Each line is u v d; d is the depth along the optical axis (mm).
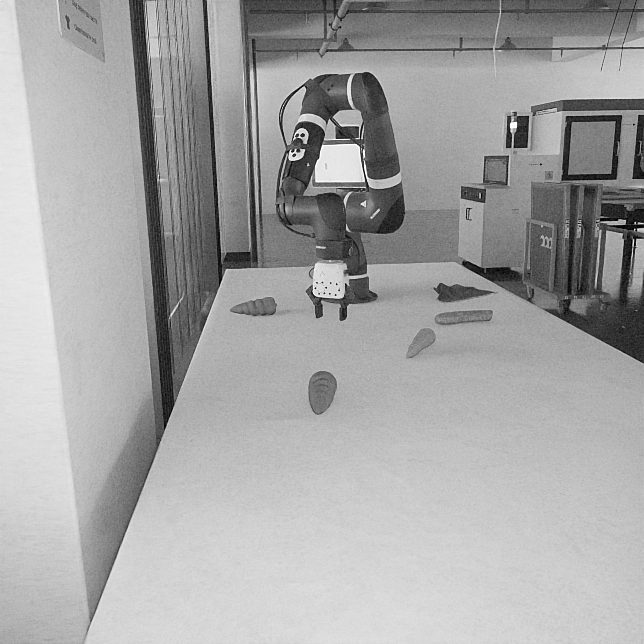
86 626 937
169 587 767
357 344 1757
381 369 1545
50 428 862
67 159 915
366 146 1966
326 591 755
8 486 876
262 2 11617
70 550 906
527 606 723
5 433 858
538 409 1284
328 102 1915
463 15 11938
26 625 929
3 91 759
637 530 863
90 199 1025
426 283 2594
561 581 764
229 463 1081
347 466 1059
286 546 846
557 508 922
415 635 681
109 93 1177
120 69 1274
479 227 7234
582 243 5414
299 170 1865
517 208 7107
